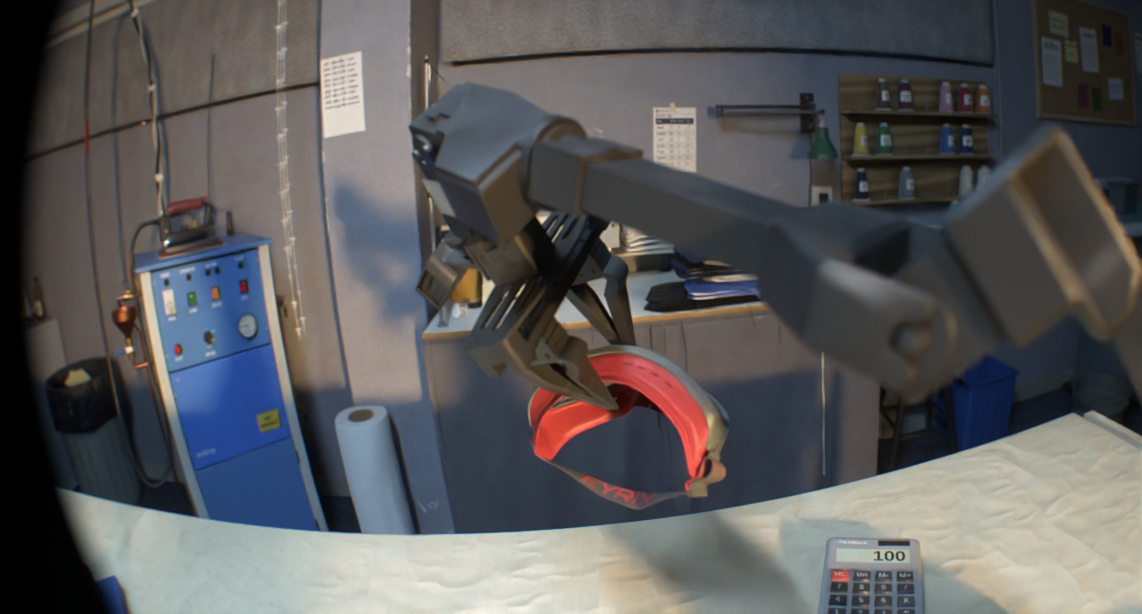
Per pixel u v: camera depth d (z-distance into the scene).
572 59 2.030
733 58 2.140
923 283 0.166
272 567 0.491
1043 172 0.157
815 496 0.680
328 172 1.528
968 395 2.238
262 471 1.480
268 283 1.525
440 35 1.922
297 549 0.534
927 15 2.214
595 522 1.639
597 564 0.573
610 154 0.282
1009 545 0.524
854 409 1.758
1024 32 2.380
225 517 1.341
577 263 0.416
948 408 2.158
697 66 2.119
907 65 2.280
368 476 1.479
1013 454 0.701
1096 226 0.148
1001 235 0.146
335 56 1.483
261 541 0.531
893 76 2.260
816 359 1.717
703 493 0.399
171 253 1.303
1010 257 0.145
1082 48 2.452
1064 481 0.611
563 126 0.297
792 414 1.726
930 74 2.307
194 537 0.497
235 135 1.792
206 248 1.401
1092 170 2.577
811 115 2.158
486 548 0.590
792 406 1.723
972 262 0.152
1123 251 0.144
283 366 1.570
